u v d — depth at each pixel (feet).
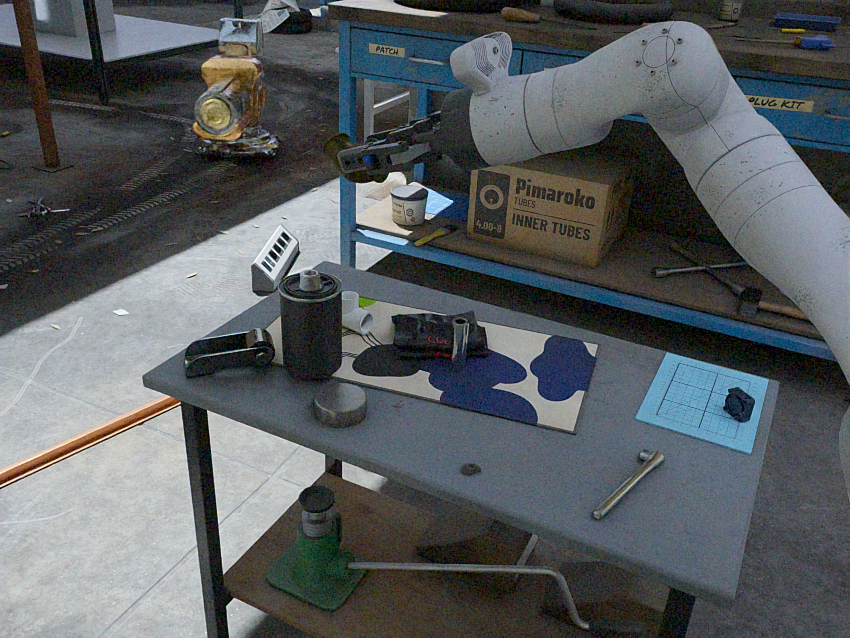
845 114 5.916
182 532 5.236
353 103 7.867
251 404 3.149
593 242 7.649
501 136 2.263
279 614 3.887
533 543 4.176
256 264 8.187
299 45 20.594
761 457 2.996
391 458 2.889
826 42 6.085
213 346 3.416
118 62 14.550
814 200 1.758
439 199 9.264
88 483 5.619
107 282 8.349
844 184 7.874
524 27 6.660
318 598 3.941
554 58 6.716
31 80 10.777
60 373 6.818
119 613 4.657
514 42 6.824
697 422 3.158
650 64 1.956
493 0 7.250
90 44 14.056
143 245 9.211
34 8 16.186
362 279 4.184
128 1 25.727
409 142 2.433
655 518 2.674
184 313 7.833
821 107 5.967
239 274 8.652
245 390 3.233
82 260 8.788
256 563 4.158
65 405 6.417
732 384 3.416
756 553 5.299
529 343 3.649
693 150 1.927
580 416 3.158
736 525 2.664
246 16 24.365
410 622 3.869
